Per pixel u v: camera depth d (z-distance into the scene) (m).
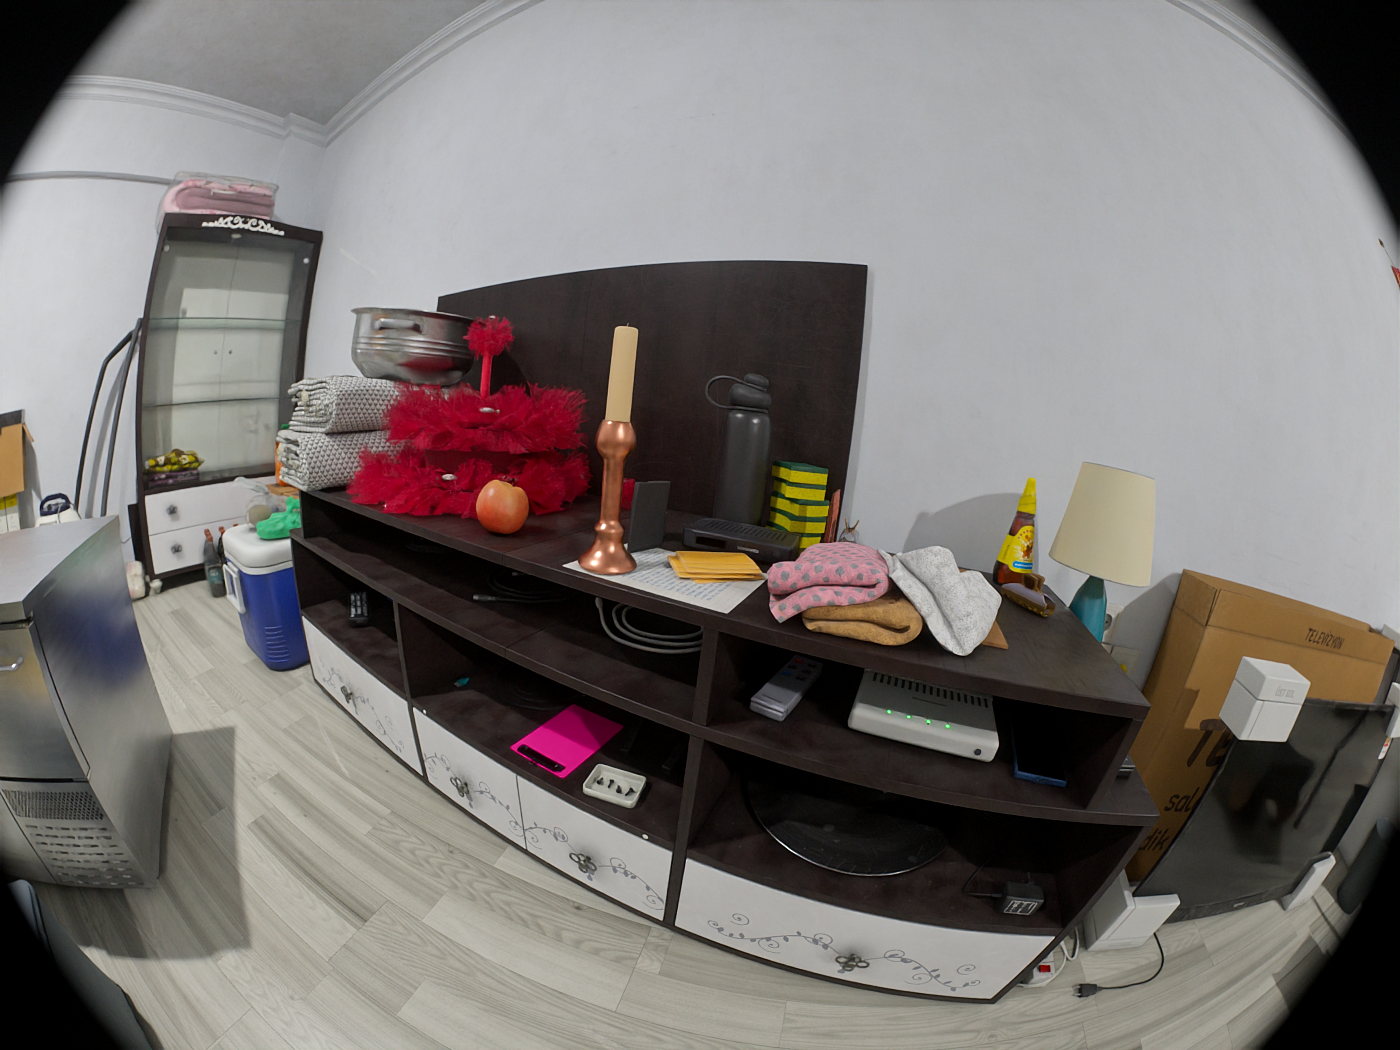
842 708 0.574
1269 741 0.302
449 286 1.304
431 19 0.982
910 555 0.499
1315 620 0.326
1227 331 0.484
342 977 0.376
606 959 0.574
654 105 0.928
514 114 1.104
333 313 1.672
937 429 0.833
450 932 0.552
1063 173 0.593
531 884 0.706
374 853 0.661
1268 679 0.299
